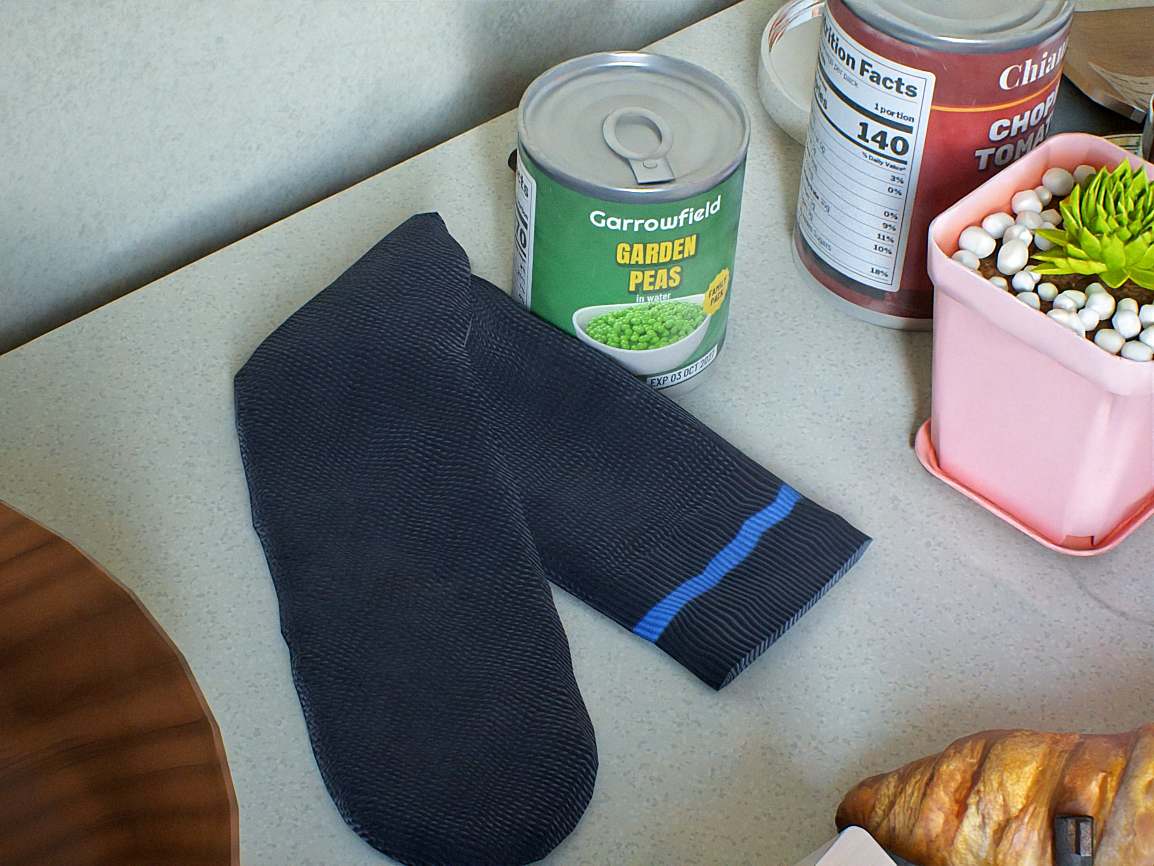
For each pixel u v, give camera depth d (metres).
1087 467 0.698
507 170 0.847
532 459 0.734
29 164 0.782
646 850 0.643
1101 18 0.923
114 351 0.772
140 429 0.748
